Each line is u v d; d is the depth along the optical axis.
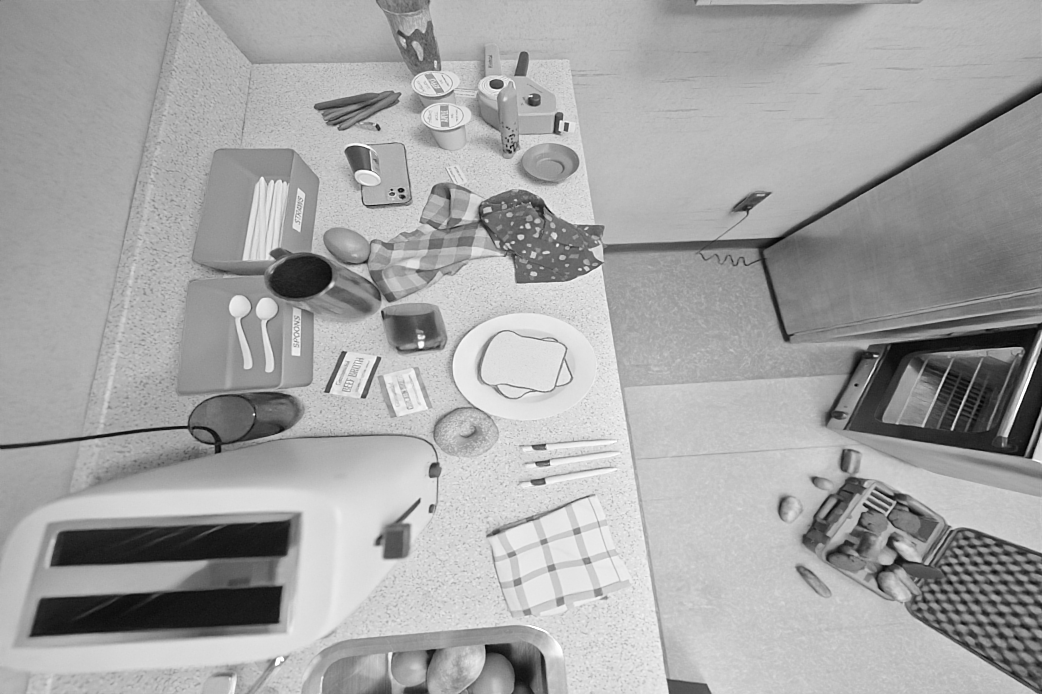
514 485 0.395
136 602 0.223
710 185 0.983
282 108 0.516
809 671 1.119
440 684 0.396
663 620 1.142
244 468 0.252
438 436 0.382
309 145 0.501
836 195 1.082
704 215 1.169
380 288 0.426
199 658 0.194
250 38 0.511
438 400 0.417
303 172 0.444
